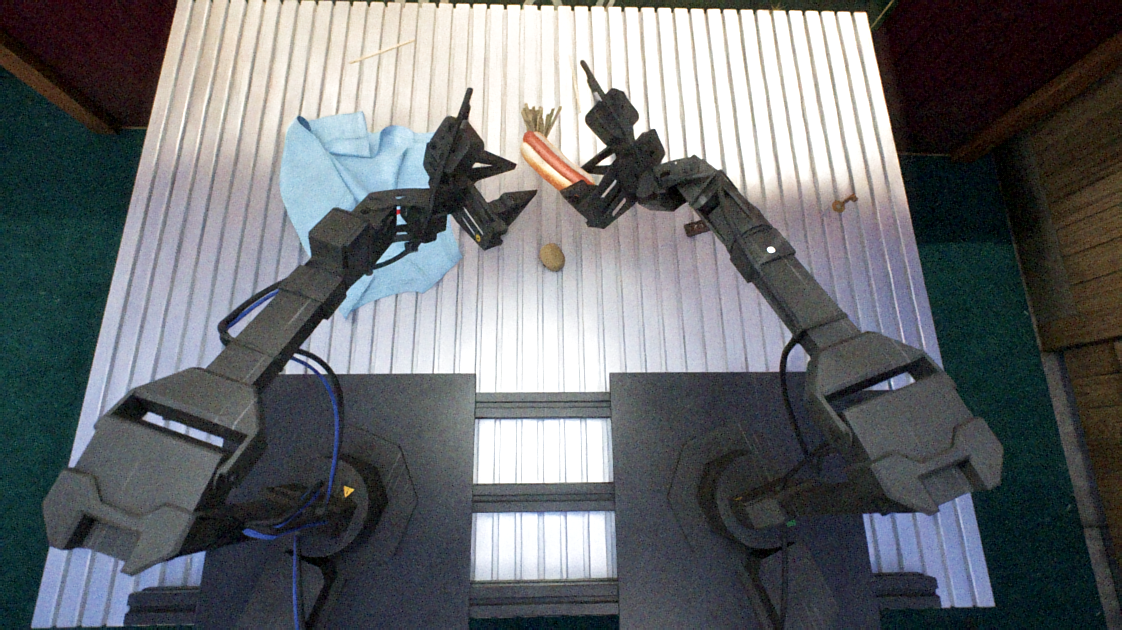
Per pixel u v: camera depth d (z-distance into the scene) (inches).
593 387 33.56
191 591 28.39
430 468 30.11
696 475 30.19
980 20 56.57
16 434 65.30
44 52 63.32
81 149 76.43
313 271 18.81
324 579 26.50
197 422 14.80
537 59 40.97
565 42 40.94
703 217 20.69
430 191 23.25
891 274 36.48
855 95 40.54
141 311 33.87
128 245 35.07
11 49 61.35
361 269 20.44
